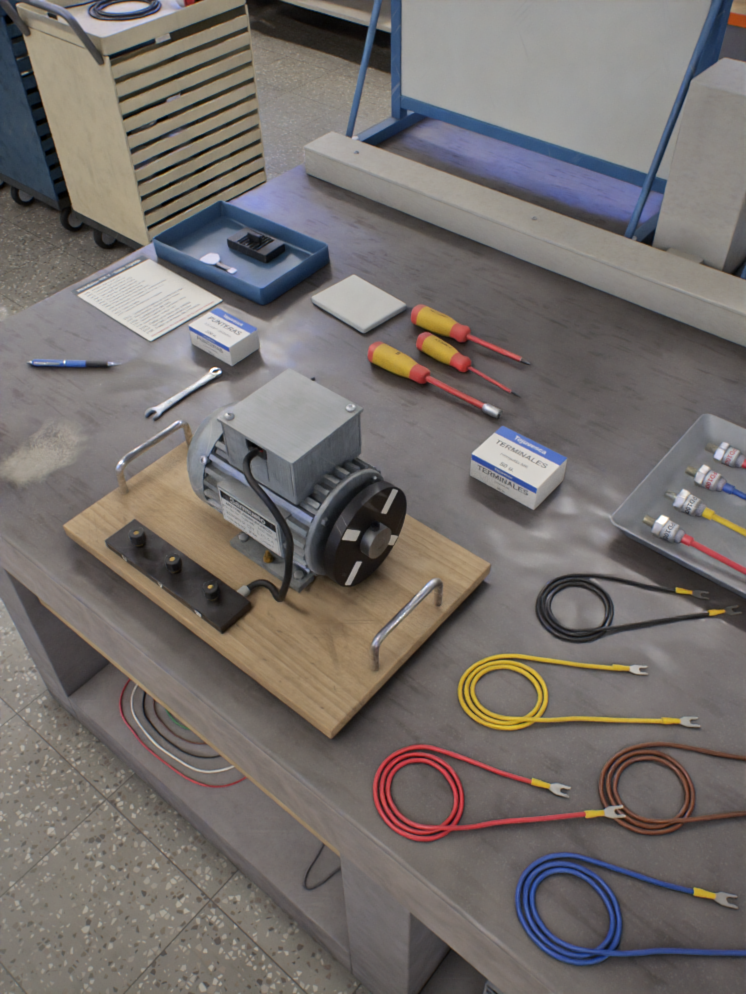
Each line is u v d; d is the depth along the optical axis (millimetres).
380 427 1252
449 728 926
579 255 1466
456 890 814
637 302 1444
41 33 2636
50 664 1744
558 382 1315
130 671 1080
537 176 1756
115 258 3173
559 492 1159
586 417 1260
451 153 1830
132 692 1828
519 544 1098
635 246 1466
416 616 993
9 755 1846
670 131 1436
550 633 1006
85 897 1648
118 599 1049
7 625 2073
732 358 1347
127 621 1026
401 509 1006
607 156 1626
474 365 1346
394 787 882
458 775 890
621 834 847
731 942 781
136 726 1775
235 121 3109
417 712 939
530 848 839
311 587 1023
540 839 845
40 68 2742
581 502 1146
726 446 1173
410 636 975
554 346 1376
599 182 1734
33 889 1660
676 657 982
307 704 918
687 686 957
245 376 1336
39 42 2668
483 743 914
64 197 3162
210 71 2788
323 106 4036
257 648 967
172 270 1540
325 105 4043
